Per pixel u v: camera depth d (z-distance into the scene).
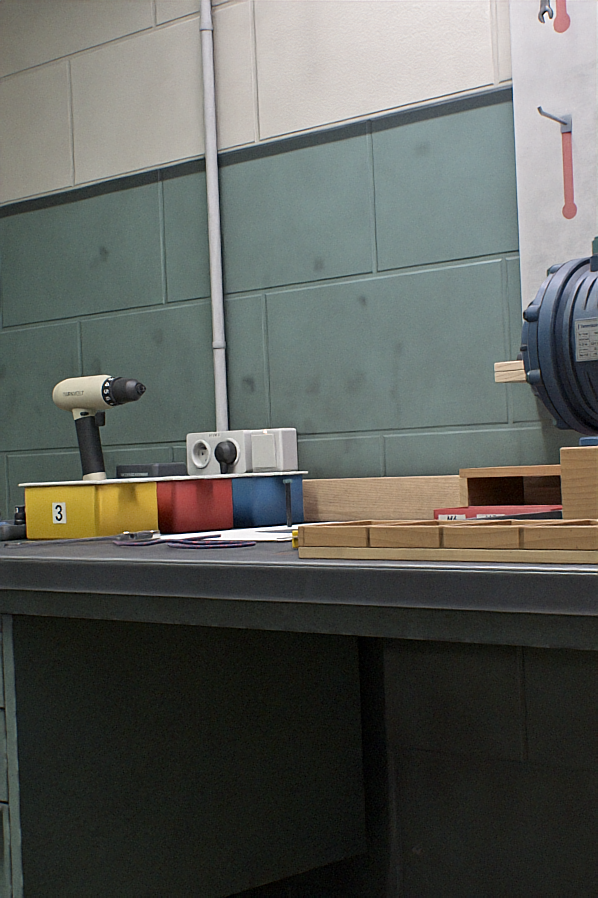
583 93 2.190
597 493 1.668
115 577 1.761
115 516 2.243
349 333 2.527
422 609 1.514
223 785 2.231
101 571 1.778
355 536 1.572
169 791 2.158
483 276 2.339
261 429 2.671
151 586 1.719
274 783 2.305
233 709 2.250
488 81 2.324
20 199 3.124
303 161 2.588
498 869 2.347
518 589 1.379
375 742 2.510
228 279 2.718
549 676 2.275
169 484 2.336
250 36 2.666
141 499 2.280
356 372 2.519
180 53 2.789
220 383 2.708
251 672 2.279
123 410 2.921
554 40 2.221
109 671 2.089
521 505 2.252
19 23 3.113
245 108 2.679
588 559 1.377
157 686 2.149
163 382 2.841
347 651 2.429
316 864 2.364
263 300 2.660
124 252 2.908
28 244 3.110
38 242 3.087
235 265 2.705
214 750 2.221
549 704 2.276
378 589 1.492
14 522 2.550
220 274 2.714
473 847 2.378
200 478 2.349
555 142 2.224
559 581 1.349
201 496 2.365
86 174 2.979
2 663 1.996
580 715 2.239
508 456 2.316
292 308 2.613
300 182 2.594
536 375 1.748
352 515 2.495
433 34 2.394
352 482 2.493
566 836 2.261
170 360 2.827
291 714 2.336
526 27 2.254
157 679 2.149
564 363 1.731
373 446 2.497
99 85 2.946
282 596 1.580
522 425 2.297
